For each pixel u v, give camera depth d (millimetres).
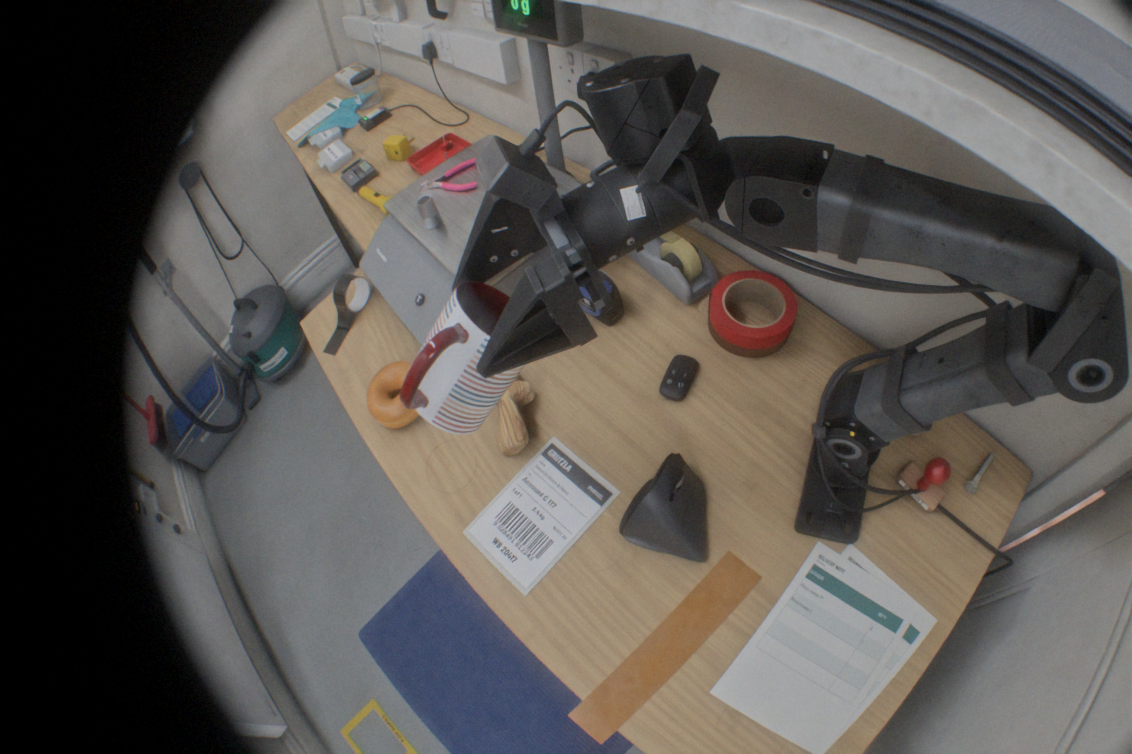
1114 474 511
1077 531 568
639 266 771
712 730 467
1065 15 191
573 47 658
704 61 574
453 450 615
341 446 1548
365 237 812
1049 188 123
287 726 840
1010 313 357
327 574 1317
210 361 1464
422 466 602
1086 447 544
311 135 1002
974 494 606
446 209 689
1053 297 269
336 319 715
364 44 1241
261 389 1643
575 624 521
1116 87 117
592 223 340
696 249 719
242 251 1425
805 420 653
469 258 378
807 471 608
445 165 748
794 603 539
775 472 618
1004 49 121
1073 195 117
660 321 721
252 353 1416
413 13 907
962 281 397
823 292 742
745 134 627
